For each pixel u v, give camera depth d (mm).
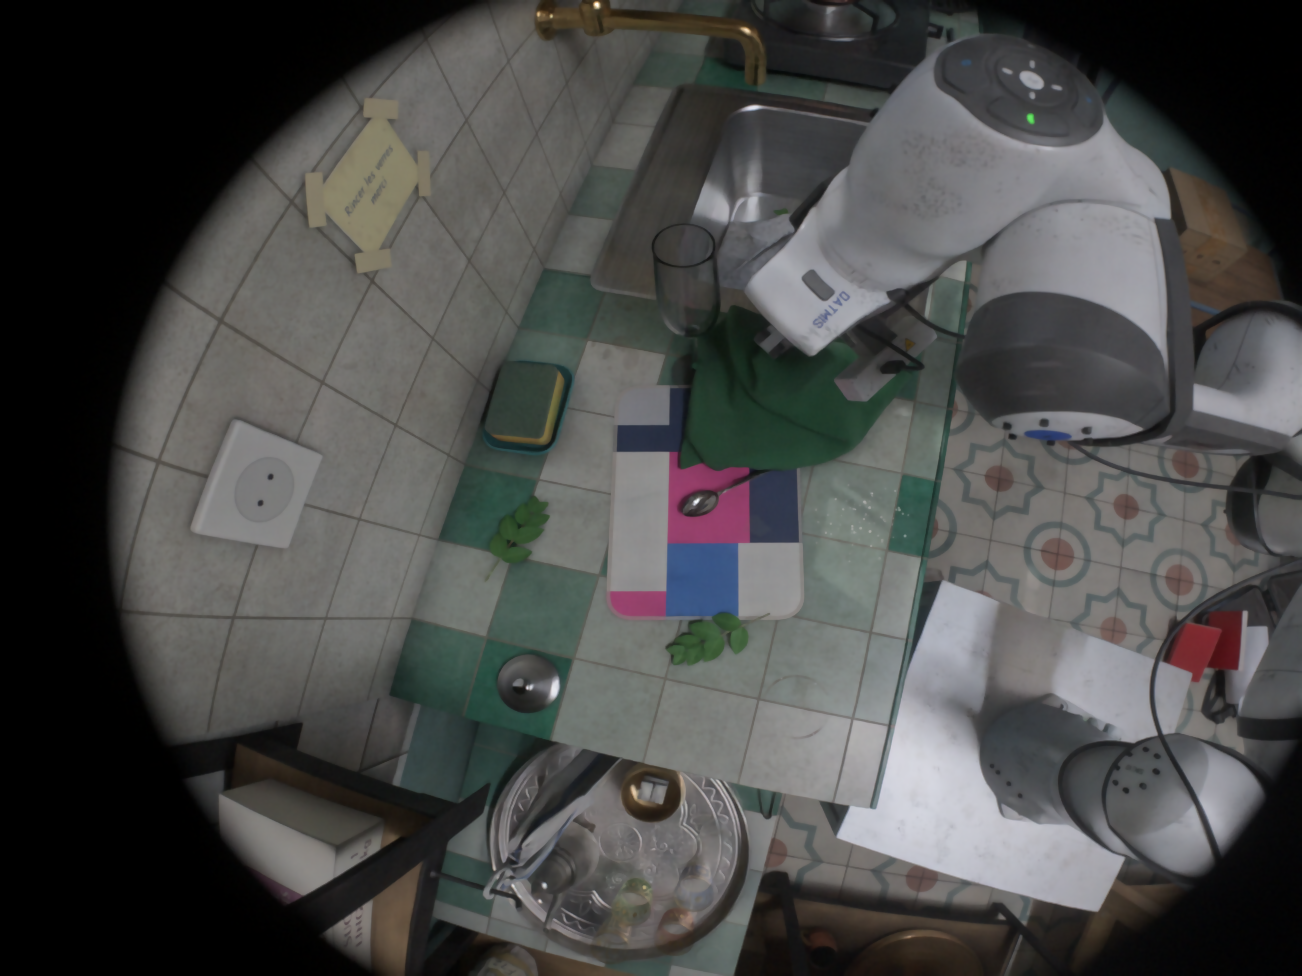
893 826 638
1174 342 231
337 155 314
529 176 564
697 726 547
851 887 1263
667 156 702
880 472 605
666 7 742
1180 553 1441
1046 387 232
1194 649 1329
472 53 395
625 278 658
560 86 556
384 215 377
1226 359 316
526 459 610
